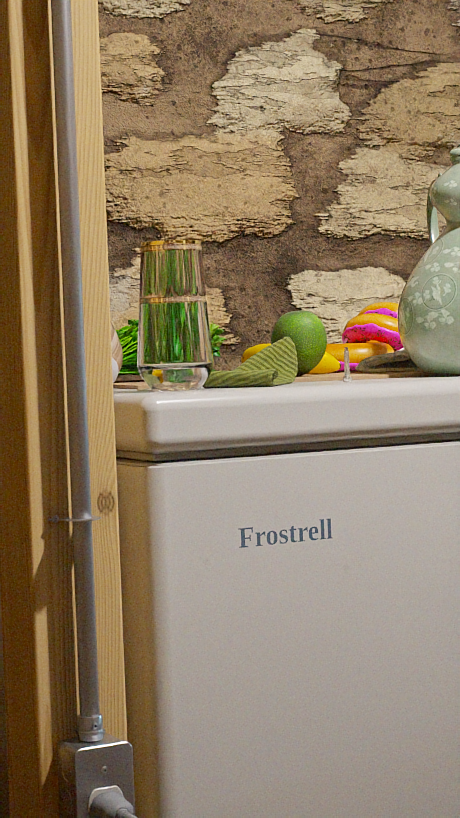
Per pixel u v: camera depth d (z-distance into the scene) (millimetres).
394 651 1611
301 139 2404
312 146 2414
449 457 1640
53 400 1426
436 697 1636
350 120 2441
